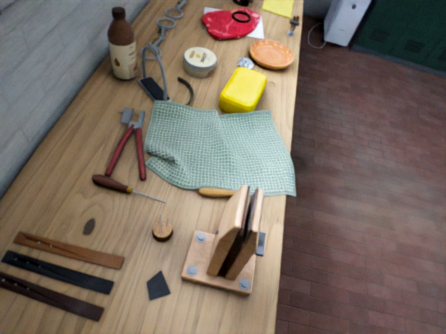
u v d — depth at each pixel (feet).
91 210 2.127
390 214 6.156
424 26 8.456
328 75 8.632
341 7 8.359
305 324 4.695
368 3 8.113
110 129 2.565
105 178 2.202
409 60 9.358
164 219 2.169
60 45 2.348
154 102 2.741
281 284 4.998
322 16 10.458
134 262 1.968
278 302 4.826
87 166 2.325
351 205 6.135
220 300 1.915
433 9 8.082
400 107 8.312
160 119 2.699
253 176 2.499
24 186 2.151
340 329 4.724
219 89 3.078
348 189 6.360
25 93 2.099
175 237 2.105
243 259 1.575
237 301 1.927
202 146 2.601
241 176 2.479
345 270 5.310
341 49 9.580
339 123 7.518
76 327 1.708
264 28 3.894
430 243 5.899
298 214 5.819
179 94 2.944
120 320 1.766
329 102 7.934
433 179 6.924
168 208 2.224
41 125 2.391
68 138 2.447
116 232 2.064
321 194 6.178
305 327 4.669
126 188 2.196
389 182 6.651
